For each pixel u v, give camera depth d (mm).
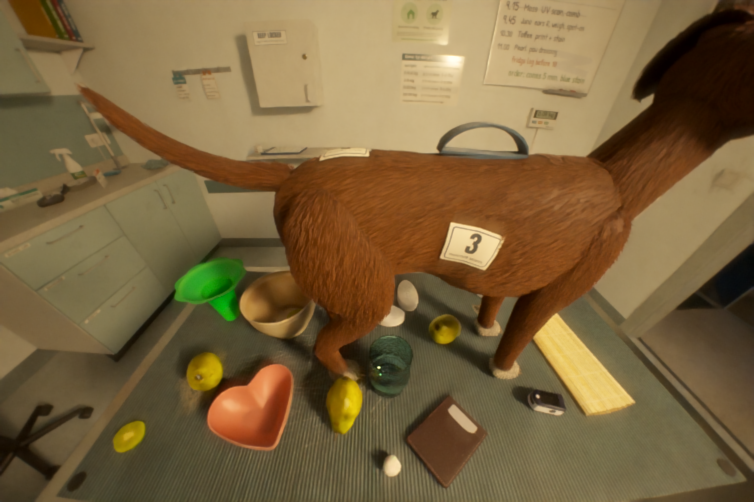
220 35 1266
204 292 501
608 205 227
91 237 1066
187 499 284
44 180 1186
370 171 225
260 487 302
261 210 2036
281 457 333
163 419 363
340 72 1418
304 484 308
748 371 1213
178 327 525
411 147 1727
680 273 1141
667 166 209
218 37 1271
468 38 1304
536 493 298
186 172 1710
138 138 215
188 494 288
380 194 222
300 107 1542
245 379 432
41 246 867
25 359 1107
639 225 1368
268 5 1192
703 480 294
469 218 231
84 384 1122
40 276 864
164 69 1354
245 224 2122
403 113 1579
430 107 1554
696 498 281
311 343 505
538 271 260
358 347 501
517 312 327
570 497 292
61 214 932
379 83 1462
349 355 485
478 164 232
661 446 334
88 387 1112
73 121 1320
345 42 1318
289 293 574
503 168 228
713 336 1433
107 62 1304
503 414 388
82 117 1368
